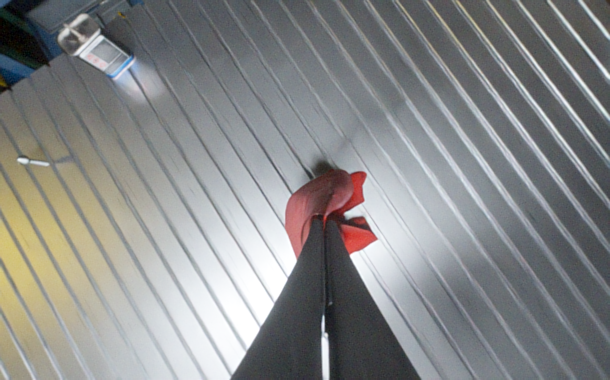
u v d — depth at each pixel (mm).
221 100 635
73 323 619
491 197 593
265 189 617
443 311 583
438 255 591
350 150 626
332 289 109
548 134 596
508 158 608
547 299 586
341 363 86
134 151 637
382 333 94
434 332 581
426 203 599
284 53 647
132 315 614
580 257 588
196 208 622
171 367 612
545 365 567
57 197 639
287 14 653
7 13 1177
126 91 647
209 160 627
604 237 577
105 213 631
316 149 617
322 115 621
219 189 622
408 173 604
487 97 607
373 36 627
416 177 603
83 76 655
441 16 623
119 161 637
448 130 606
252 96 632
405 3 629
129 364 607
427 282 588
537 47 608
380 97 618
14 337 626
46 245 641
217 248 614
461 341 578
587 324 568
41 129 651
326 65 629
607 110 593
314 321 96
